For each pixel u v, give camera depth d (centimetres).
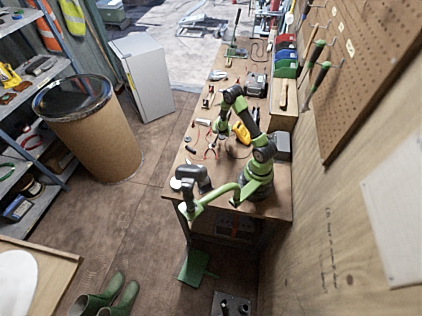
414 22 35.9
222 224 141.9
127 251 170.3
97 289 154.4
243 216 145.0
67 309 147.4
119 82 301.7
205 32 426.7
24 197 175.1
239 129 115.3
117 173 200.6
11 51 174.0
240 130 115.9
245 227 140.2
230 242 155.5
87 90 158.6
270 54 185.8
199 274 158.0
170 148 237.9
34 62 173.7
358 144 50.6
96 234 179.7
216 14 495.5
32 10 156.1
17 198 171.8
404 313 31.2
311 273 65.3
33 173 206.7
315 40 95.5
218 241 156.2
